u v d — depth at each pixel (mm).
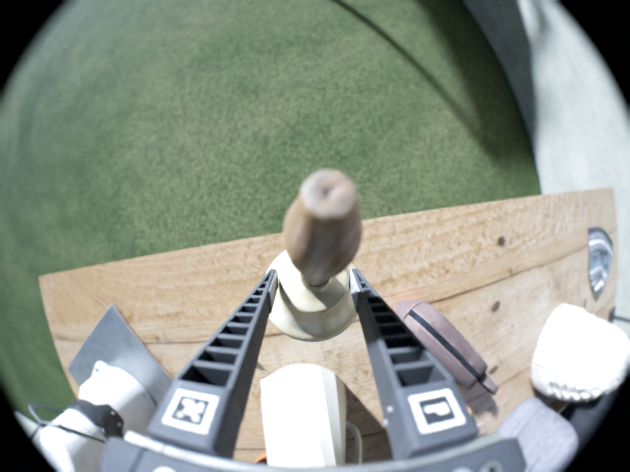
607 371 184
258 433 359
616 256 401
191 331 353
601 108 535
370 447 368
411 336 90
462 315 370
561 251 381
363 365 364
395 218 363
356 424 366
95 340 335
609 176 621
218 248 353
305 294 148
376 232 362
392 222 362
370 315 107
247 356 85
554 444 213
